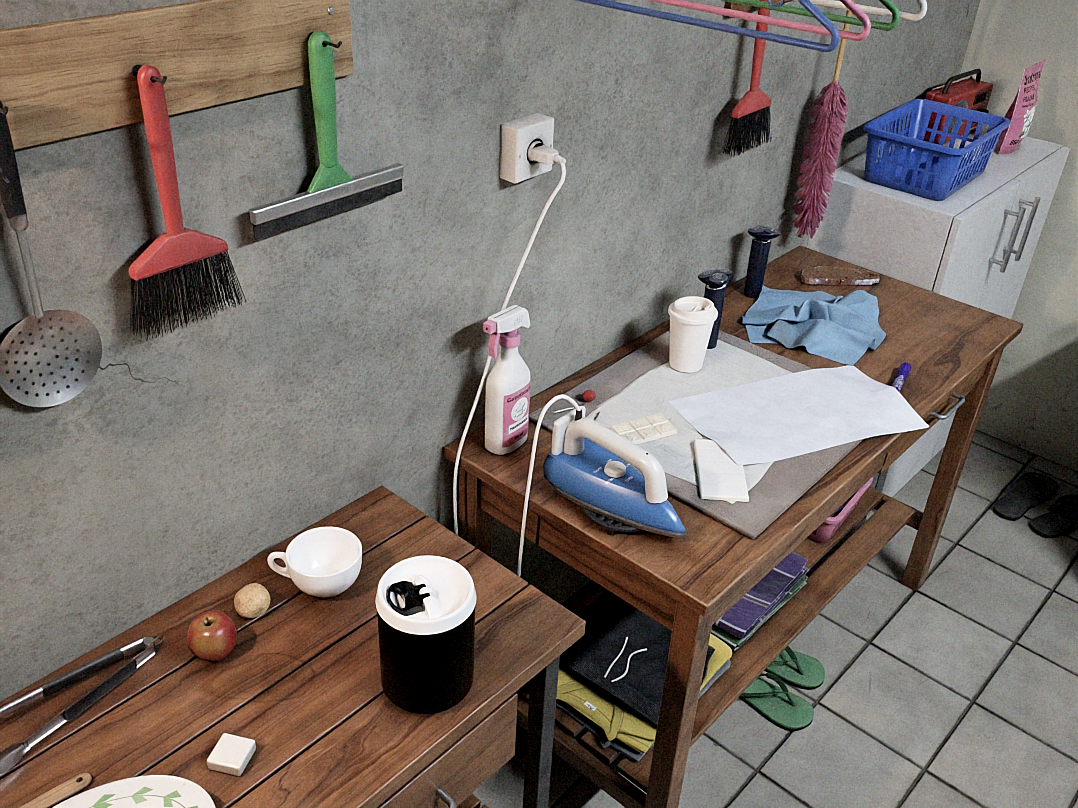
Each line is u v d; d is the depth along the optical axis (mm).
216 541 1465
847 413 1891
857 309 2186
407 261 1527
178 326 1217
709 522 1629
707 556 1562
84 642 1361
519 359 1683
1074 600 2630
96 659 1330
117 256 1173
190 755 1241
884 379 2016
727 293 2296
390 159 1422
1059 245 2877
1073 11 2640
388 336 1561
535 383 1912
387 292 1522
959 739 2247
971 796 2129
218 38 1145
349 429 1579
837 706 2305
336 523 1602
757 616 2136
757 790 2114
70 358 1169
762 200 2301
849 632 2495
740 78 2024
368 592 1480
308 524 1596
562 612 1463
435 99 1441
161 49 1102
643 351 2048
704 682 2004
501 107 1547
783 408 1895
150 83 1076
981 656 2452
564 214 1771
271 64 1208
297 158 1304
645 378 1962
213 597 1459
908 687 2361
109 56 1064
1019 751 2229
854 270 2391
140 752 1242
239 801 1192
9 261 1084
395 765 1240
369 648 1392
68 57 1034
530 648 1404
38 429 1187
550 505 1646
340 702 1315
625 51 1718
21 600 1263
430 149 1471
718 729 2236
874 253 2463
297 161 1306
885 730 2256
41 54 1014
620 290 2005
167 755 1243
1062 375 3010
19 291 1105
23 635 1286
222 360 1343
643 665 2012
